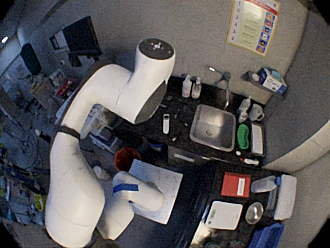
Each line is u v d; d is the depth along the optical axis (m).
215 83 0.880
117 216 0.287
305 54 0.235
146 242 0.933
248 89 0.774
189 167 1.135
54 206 0.093
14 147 1.412
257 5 0.280
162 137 0.792
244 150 0.702
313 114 0.231
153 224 1.083
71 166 0.139
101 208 0.151
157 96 0.225
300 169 0.424
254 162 0.630
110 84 0.200
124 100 0.205
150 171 0.829
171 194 0.732
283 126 0.493
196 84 0.943
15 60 1.229
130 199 0.424
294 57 0.356
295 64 0.360
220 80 0.838
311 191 0.206
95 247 0.114
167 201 0.705
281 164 0.498
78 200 0.117
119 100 0.206
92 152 1.518
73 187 0.122
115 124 1.410
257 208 0.465
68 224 0.091
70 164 0.140
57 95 1.181
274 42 0.396
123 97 0.203
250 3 0.296
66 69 1.481
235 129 0.797
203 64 0.791
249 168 0.640
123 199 0.357
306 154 0.310
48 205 0.092
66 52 1.128
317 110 0.200
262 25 0.364
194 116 0.869
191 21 0.561
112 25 0.721
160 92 0.229
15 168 0.722
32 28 0.692
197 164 0.964
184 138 0.781
